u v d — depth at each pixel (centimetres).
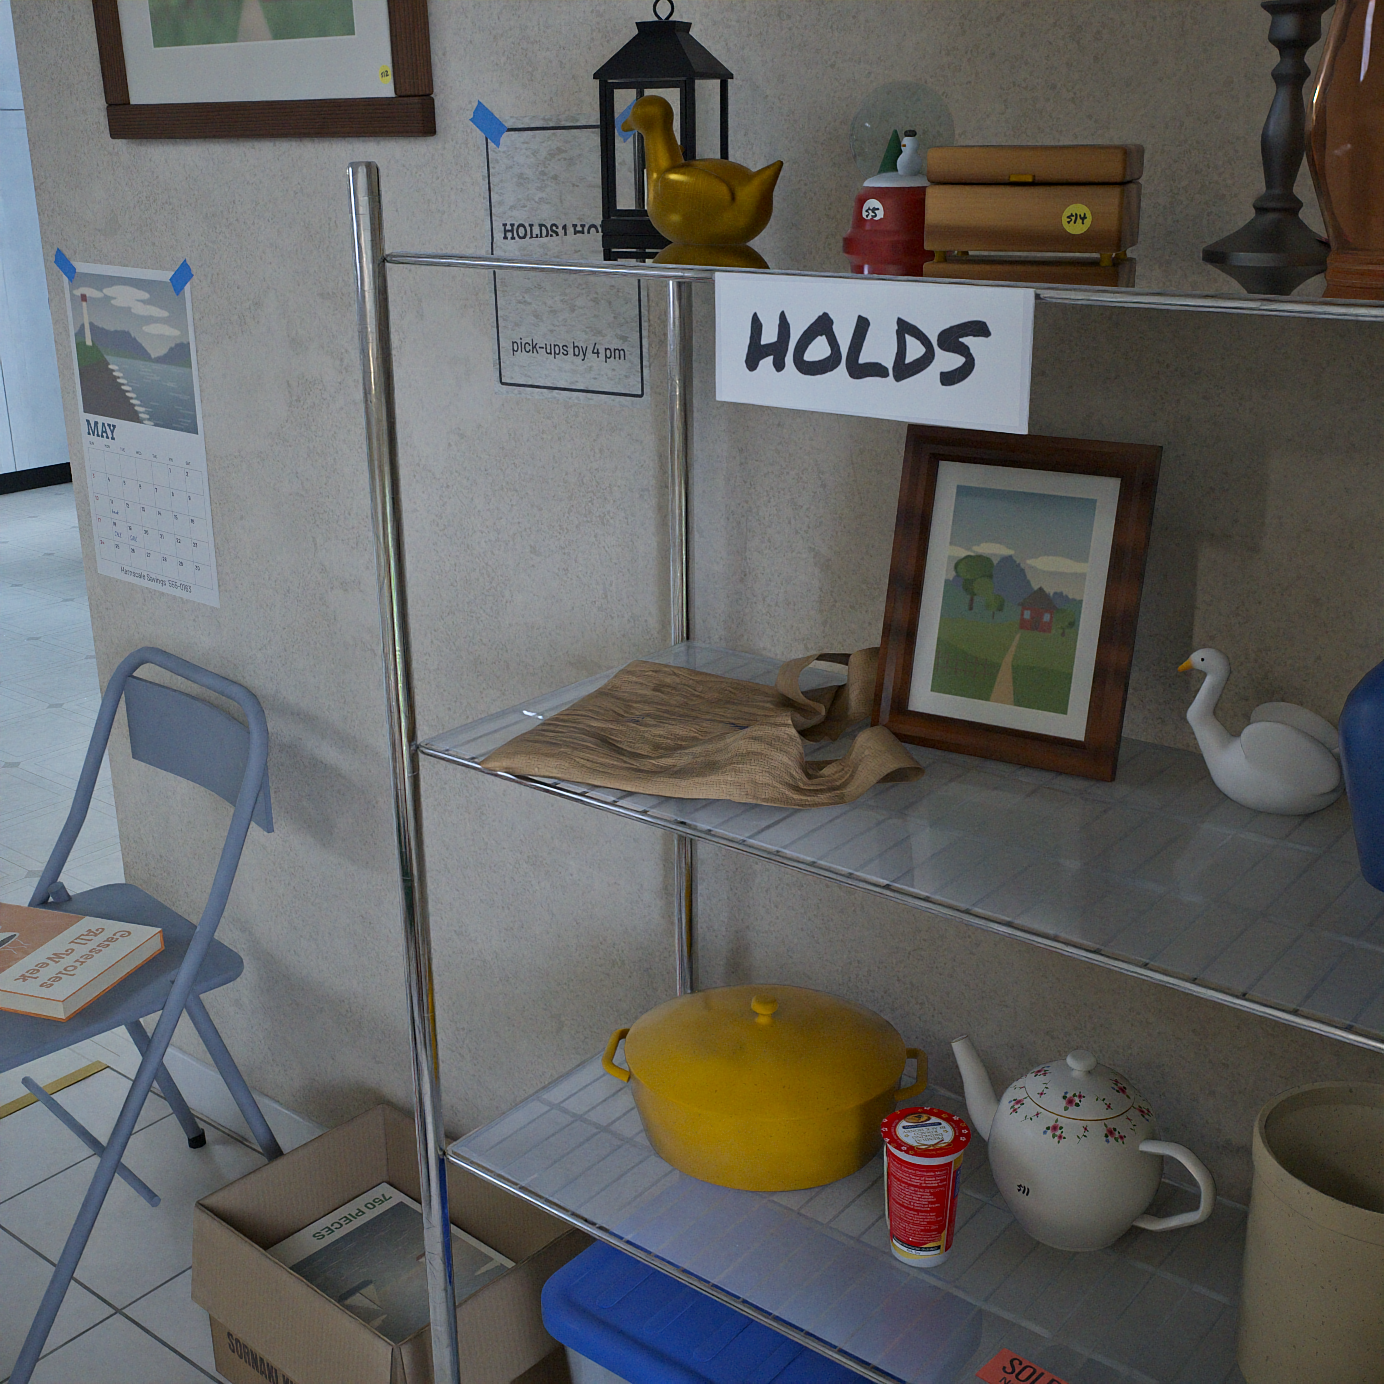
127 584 231.5
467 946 204.7
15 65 656.4
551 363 170.8
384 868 211.2
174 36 192.4
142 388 217.0
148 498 222.6
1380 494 122.6
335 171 183.6
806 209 147.1
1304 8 103.3
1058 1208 130.4
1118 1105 131.3
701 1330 151.4
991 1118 140.9
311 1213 208.1
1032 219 108.3
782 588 159.7
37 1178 239.6
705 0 148.0
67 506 671.9
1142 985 146.1
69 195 216.2
